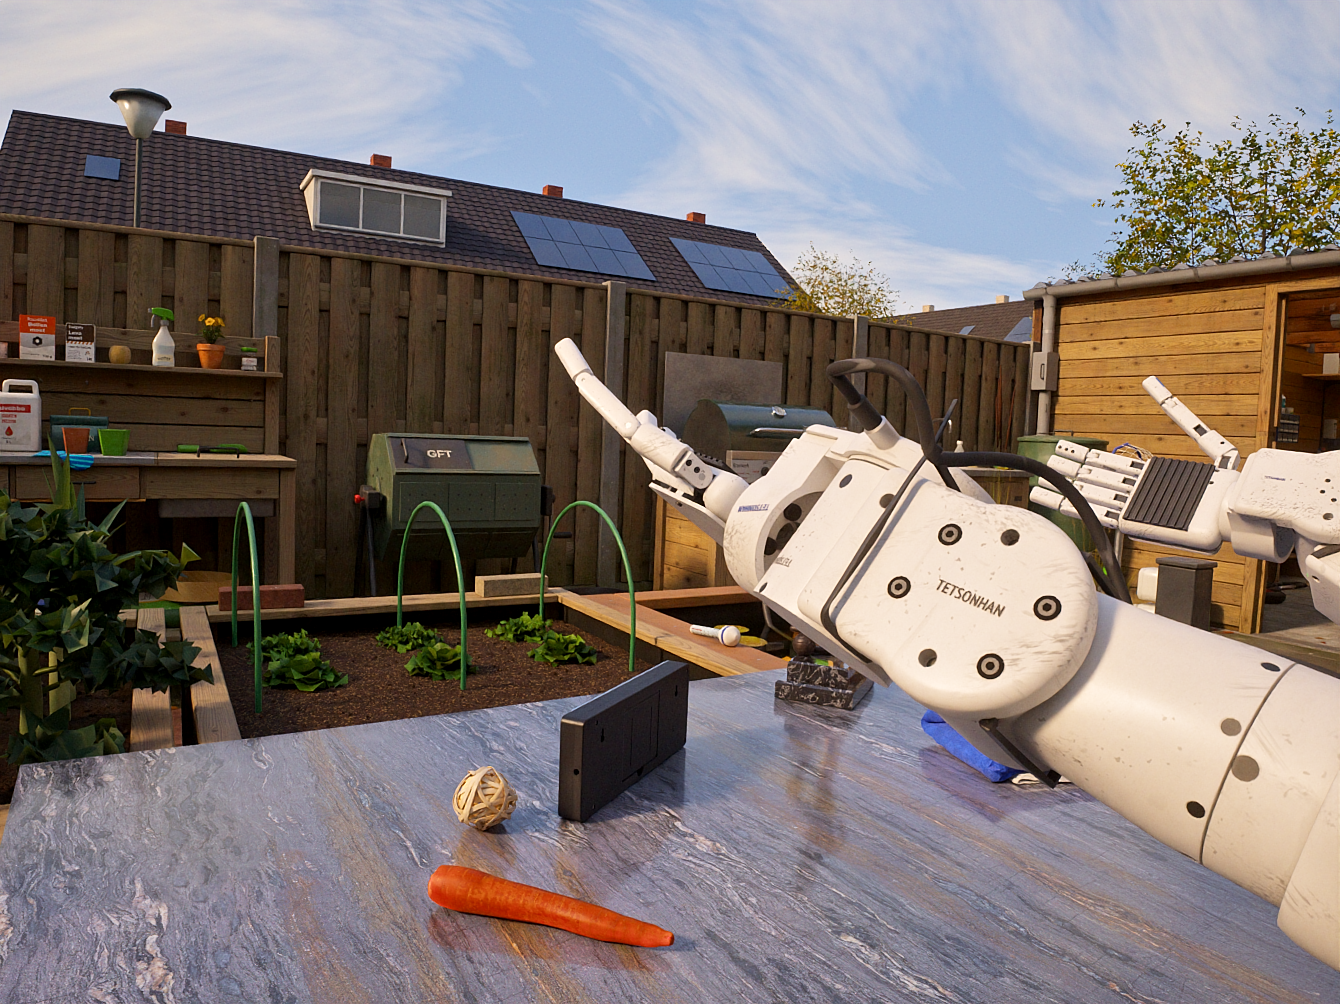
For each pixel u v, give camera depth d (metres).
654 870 0.664
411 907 0.594
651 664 2.124
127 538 3.657
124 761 0.815
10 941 0.518
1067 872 0.677
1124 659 0.298
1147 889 0.651
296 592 2.215
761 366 5.150
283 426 3.954
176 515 3.226
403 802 0.764
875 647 0.333
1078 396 6.234
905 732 1.008
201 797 0.748
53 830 0.667
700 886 0.642
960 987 0.526
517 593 2.522
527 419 4.527
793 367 5.359
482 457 3.784
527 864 0.664
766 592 0.400
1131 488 0.819
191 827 0.691
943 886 0.652
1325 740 0.253
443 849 0.681
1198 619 2.144
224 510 3.309
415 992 0.502
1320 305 6.220
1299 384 8.597
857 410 0.384
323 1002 0.487
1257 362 5.164
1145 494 0.793
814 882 0.654
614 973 0.531
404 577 4.273
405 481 3.553
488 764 0.862
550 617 2.588
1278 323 5.087
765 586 0.405
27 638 1.053
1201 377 5.462
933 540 0.341
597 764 0.757
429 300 4.224
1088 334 6.150
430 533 3.644
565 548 4.694
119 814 0.704
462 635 1.836
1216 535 0.739
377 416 4.146
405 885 0.623
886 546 0.352
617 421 0.504
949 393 6.058
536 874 0.650
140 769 0.799
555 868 0.660
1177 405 0.834
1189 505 0.760
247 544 3.902
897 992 0.520
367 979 0.511
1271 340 5.091
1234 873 0.271
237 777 0.796
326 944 0.544
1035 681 0.294
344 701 1.725
